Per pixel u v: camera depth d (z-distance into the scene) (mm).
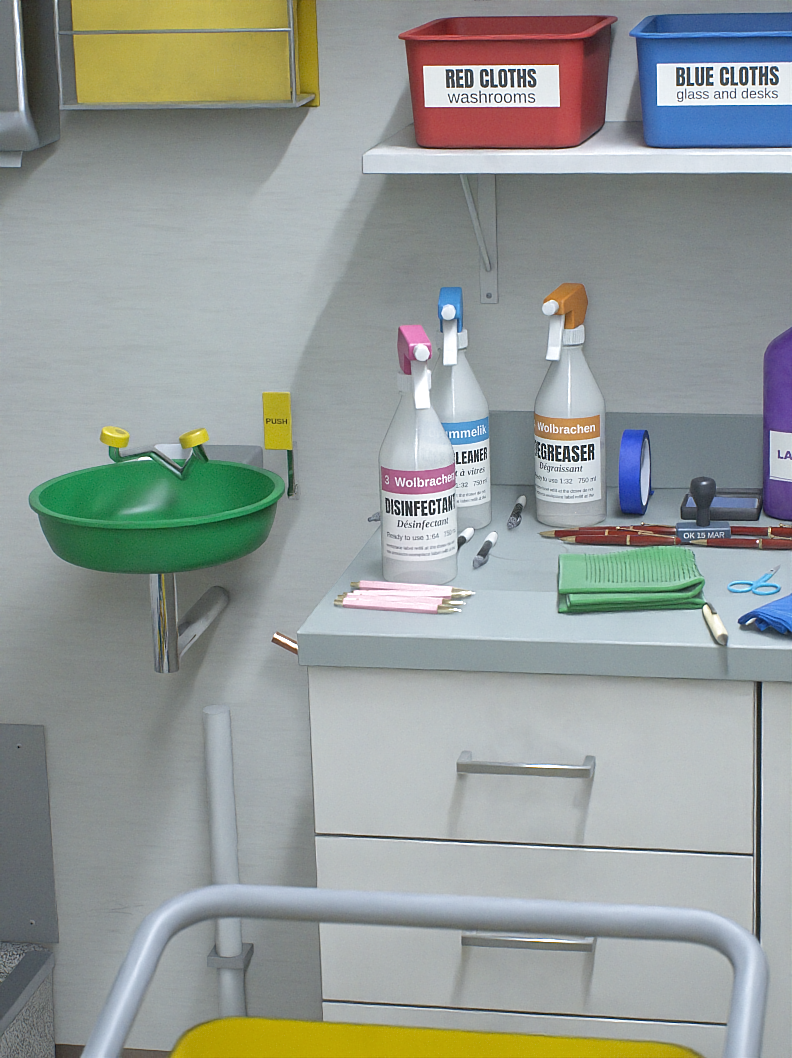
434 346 3301
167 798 3538
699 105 2910
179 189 3313
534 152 2940
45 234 3363
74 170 3333
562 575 2851
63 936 3624
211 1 3168
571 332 3071
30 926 3620
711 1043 2816
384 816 2821
